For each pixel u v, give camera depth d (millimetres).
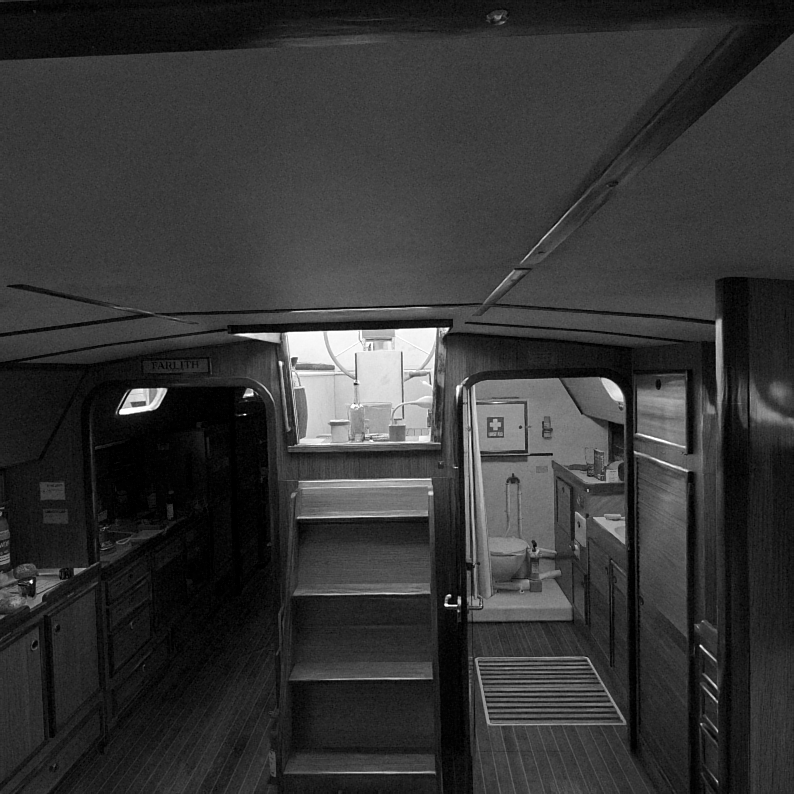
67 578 2597
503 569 4170
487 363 2642
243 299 1309
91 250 774
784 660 955
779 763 962
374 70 332
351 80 342
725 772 973
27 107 366
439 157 470
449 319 1927
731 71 335
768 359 936
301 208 604
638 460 2534
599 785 2481
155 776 2610
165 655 3405
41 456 2729
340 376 4345
